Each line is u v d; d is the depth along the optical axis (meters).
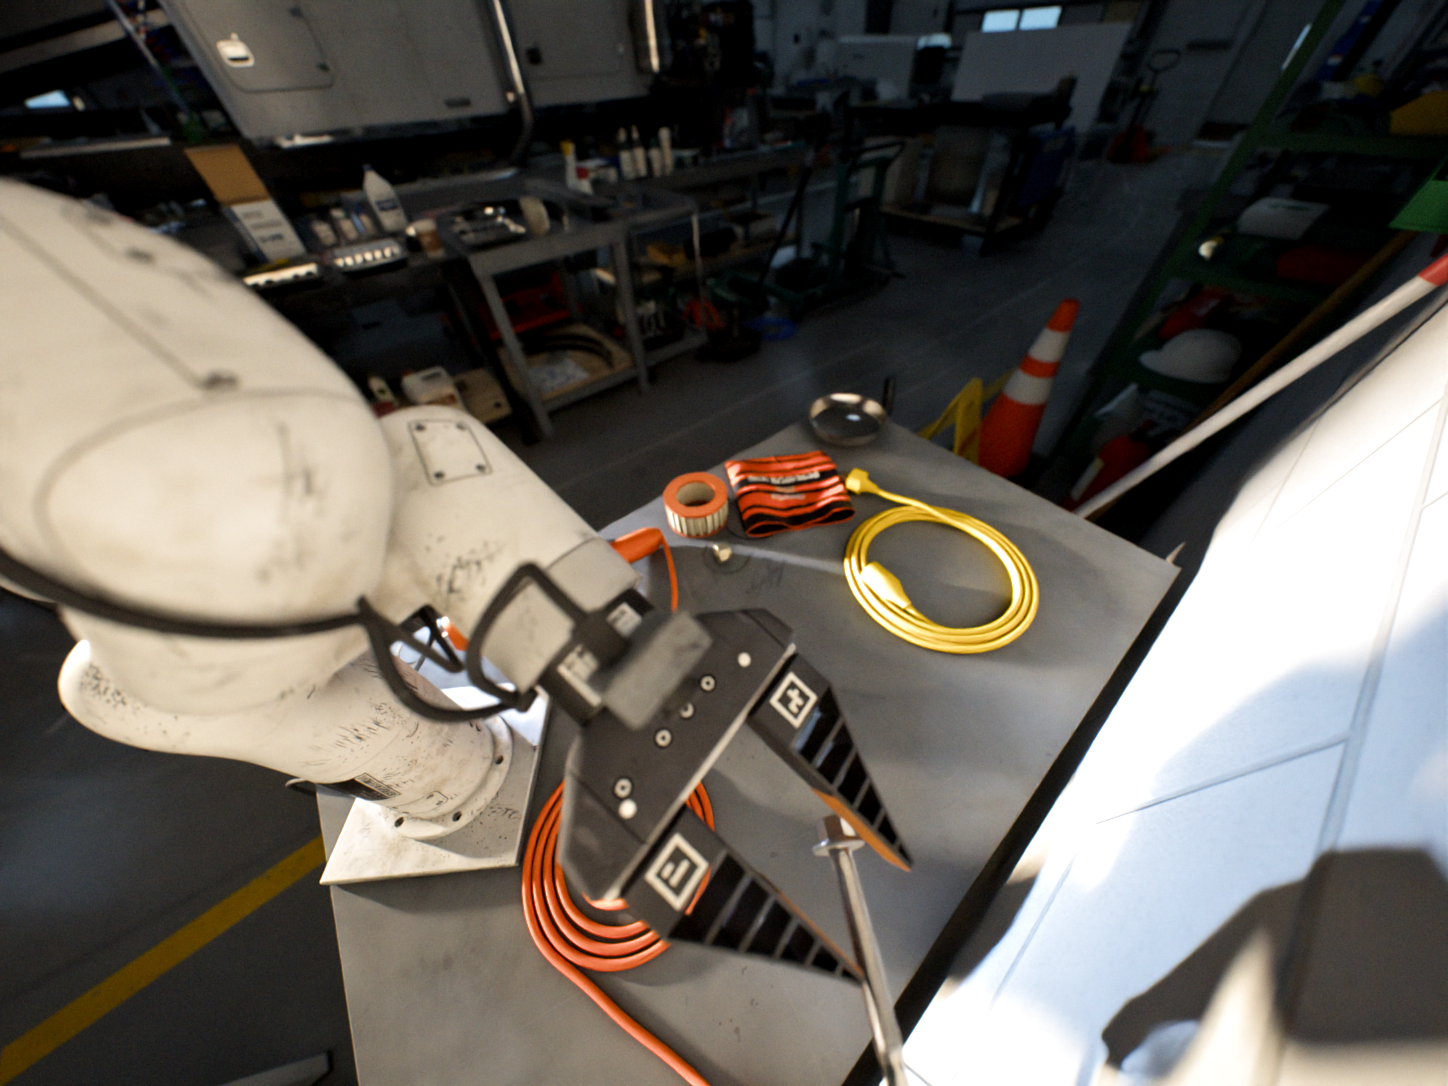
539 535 0.192
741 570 0.649
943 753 0.473
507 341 2.056
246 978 1.029
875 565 0.605
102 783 1.326
